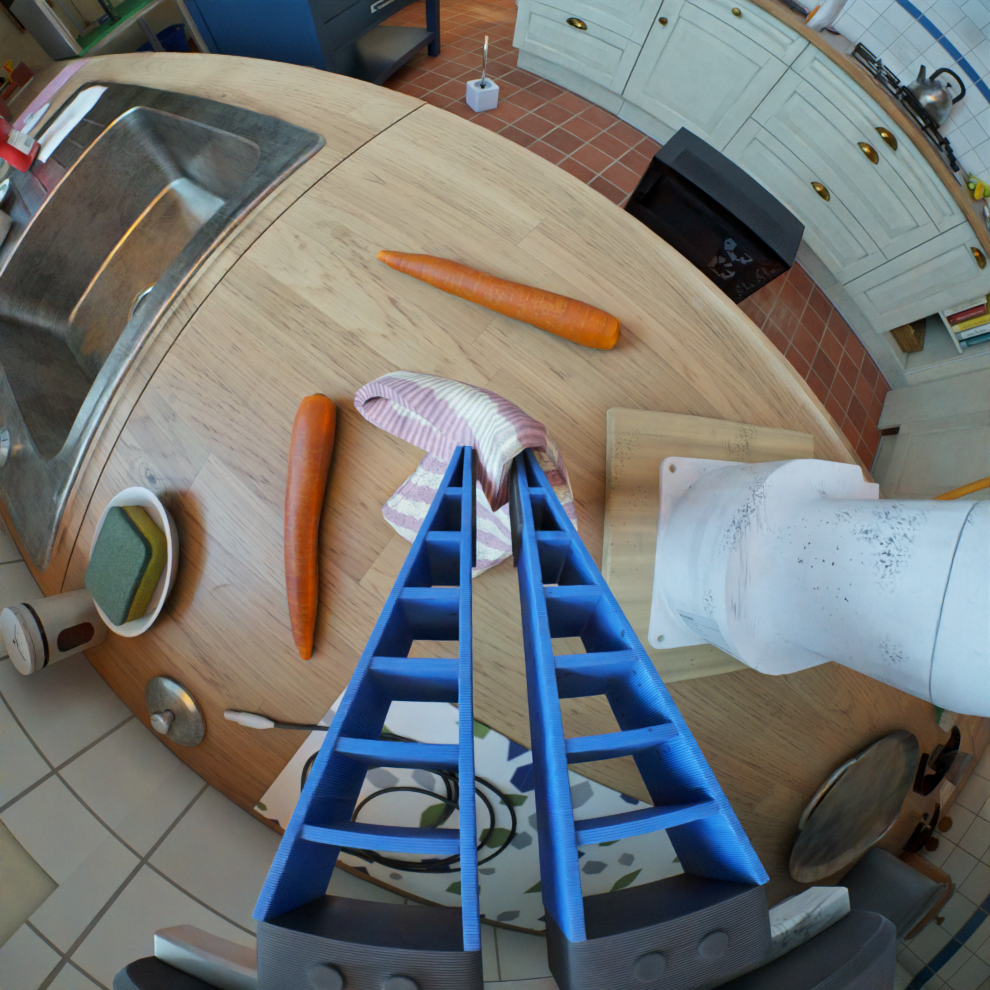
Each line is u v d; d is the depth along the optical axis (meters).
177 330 0.219
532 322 0.229
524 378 0.242
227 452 0.225
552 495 0.081
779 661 0.166
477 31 1.142
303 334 0.229
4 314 0.210
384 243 0.234
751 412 0.258
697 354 0.254
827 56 0.379
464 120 0.238
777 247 0.727
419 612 0.065
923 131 0.356
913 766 0.284
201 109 0.208
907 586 0.081
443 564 0.076
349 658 0.232
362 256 0.232
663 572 0.226
